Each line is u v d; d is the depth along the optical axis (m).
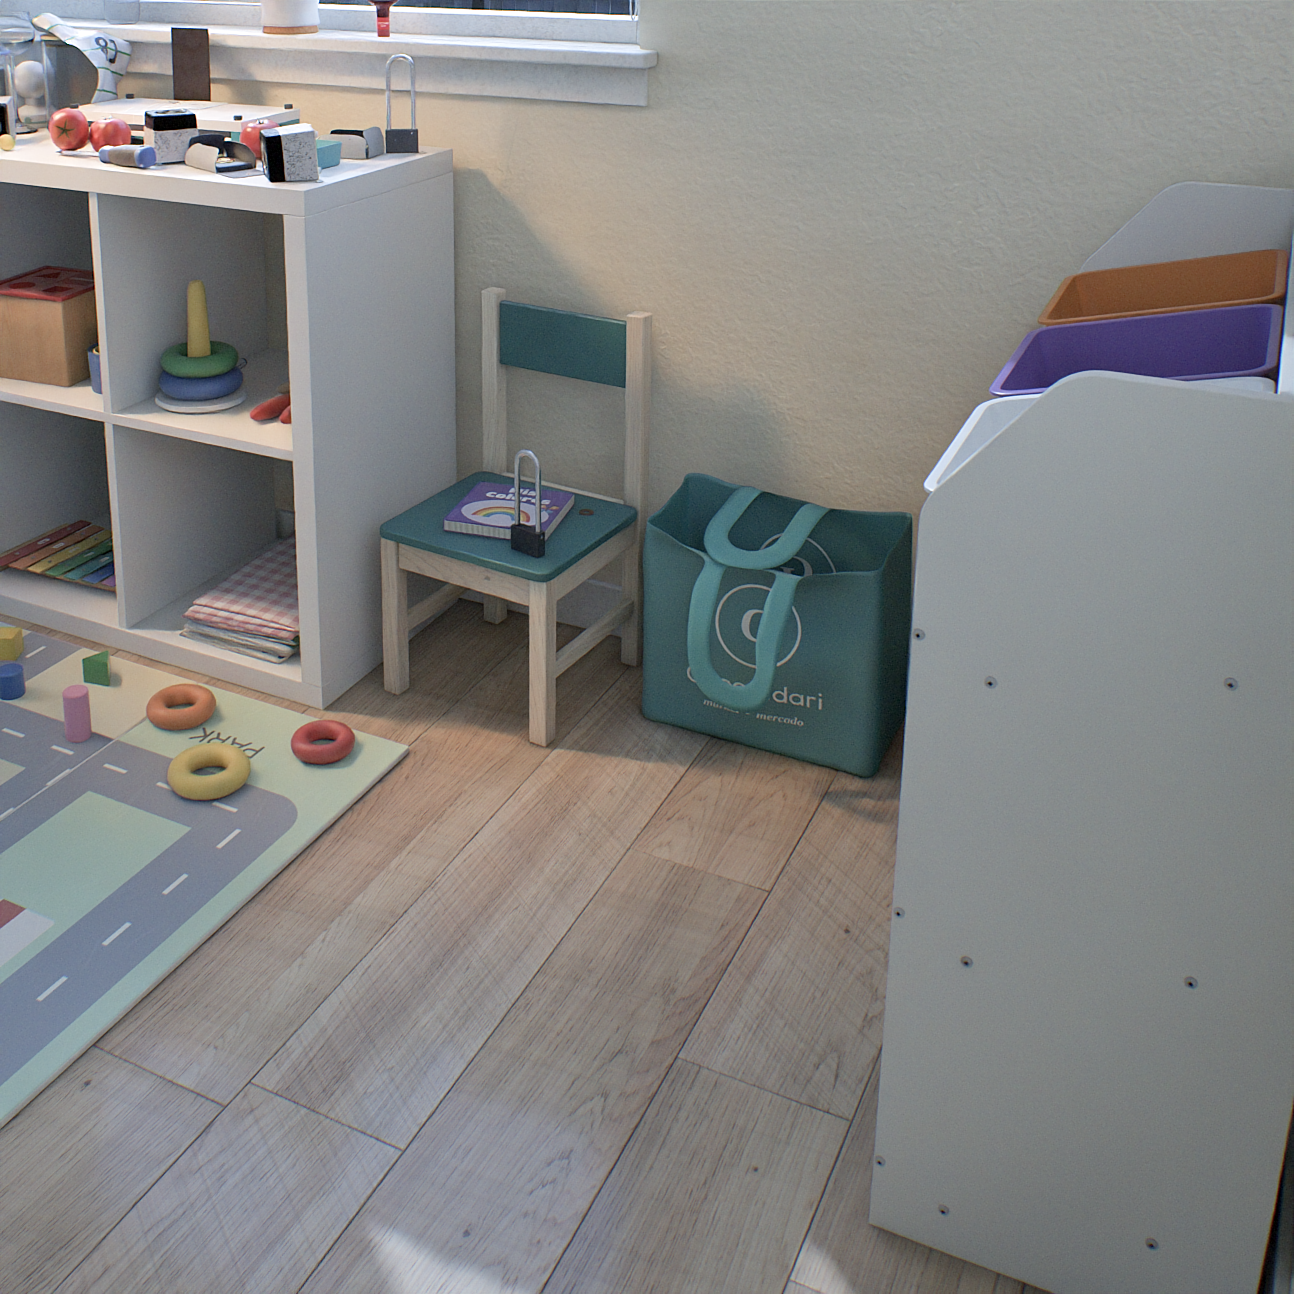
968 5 1.916
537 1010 1.562
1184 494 1.049
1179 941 1.118
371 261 2.129
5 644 2.257
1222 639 1.057
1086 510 1.084
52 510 2.628
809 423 2.141
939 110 1.962
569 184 2.242
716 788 1.955
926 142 1.978
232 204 2.026
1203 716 1.075
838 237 2.063
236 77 2.480
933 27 1.943
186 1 2.644
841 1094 1.449
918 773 1.190
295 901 1.734
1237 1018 1.109
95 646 2.328
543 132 2.245
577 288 2.273
